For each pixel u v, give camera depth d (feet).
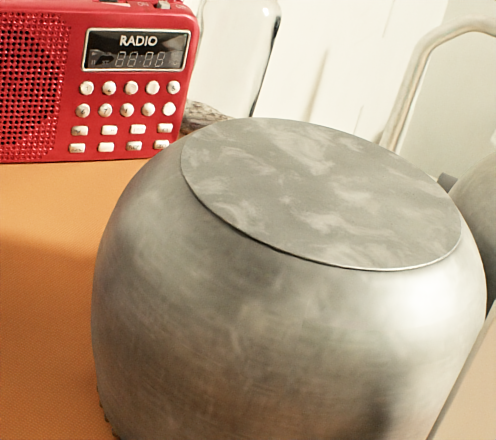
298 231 0.671
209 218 0.667
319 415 0.646
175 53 1.175
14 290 0.933
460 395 0.587
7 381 0.811
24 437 0.755
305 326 0.631
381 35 4.622
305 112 3.784
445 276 0.685
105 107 1.165
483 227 0.865
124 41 1.127
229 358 0.640
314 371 0.634
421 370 0.664
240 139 0.789
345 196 0.740
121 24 1.112
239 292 0.638
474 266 0.731
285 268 0.639
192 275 0.652
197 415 0.667
